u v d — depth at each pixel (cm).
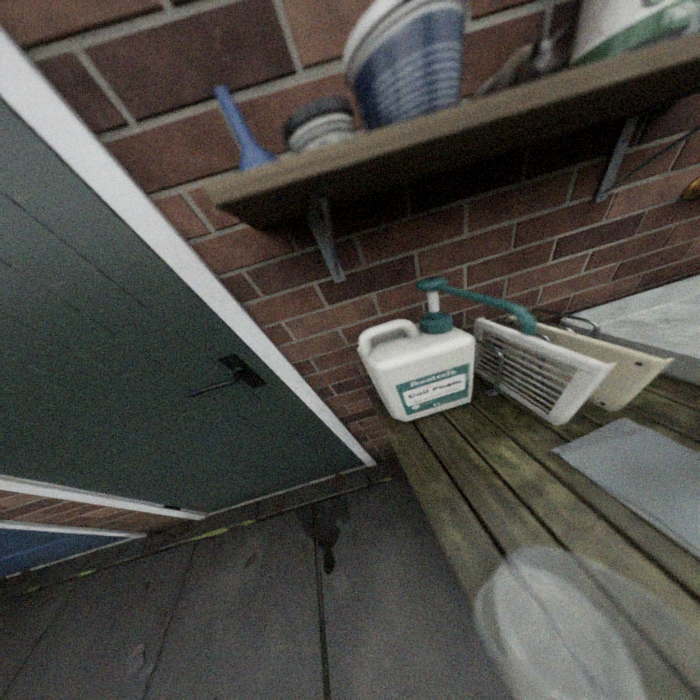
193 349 44.5
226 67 23.1
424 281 28.7
